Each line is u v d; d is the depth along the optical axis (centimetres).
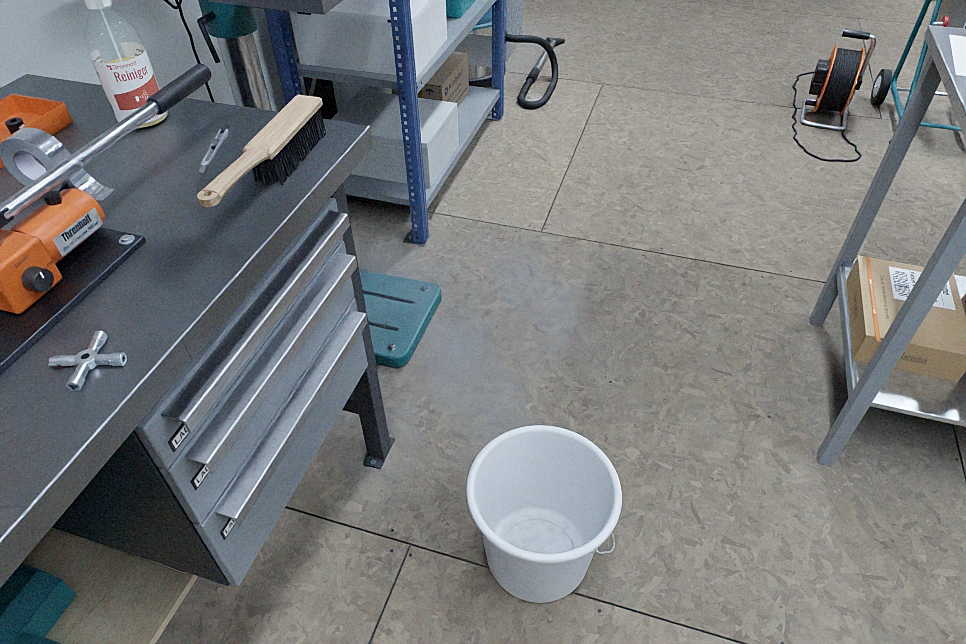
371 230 235.3
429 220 239.3
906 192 249.5
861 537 150.7
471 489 128.8
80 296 78.6
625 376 185.6
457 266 220.6
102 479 91.9
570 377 185.5
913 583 143.0
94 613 117.3
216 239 87.3
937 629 136.1
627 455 166.9
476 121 262.8
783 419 174.5
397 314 197.8
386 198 226.8
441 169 236.3
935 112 294.1
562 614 138.9
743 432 171.7
